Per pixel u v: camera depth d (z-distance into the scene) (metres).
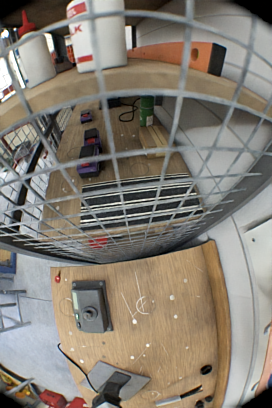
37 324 0.898
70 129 0.705
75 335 0.312
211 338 0.279
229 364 0.147
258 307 0.164
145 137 0.505
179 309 0.358
